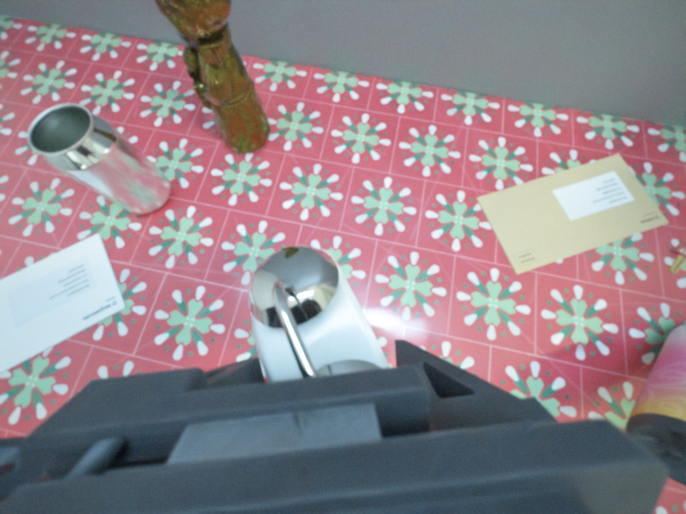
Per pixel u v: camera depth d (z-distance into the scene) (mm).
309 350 103
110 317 293
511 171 341
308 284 95
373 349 102
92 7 378
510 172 340
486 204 326
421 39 325
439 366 91
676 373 213
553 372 275
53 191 336
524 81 346
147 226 322
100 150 233
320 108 370
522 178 338
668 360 230
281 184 337
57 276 304
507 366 277
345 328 104
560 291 298
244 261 310
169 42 404
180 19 203
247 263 309
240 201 331
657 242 313
